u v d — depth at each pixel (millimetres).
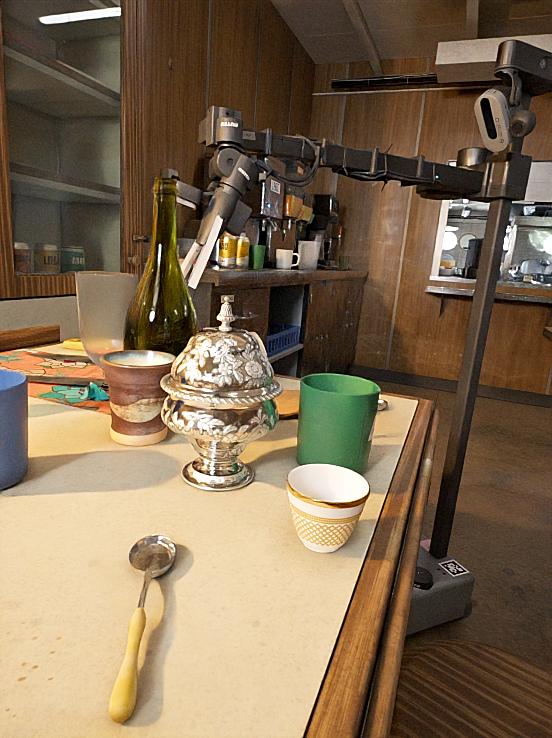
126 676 223
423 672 617
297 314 2574
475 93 3401
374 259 3876
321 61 3699
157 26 1973
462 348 3762
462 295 3688
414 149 3613
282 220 2811
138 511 383
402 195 3706
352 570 330
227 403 383
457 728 546
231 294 1672
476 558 1644
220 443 403
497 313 3623
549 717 569
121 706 210
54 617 269
